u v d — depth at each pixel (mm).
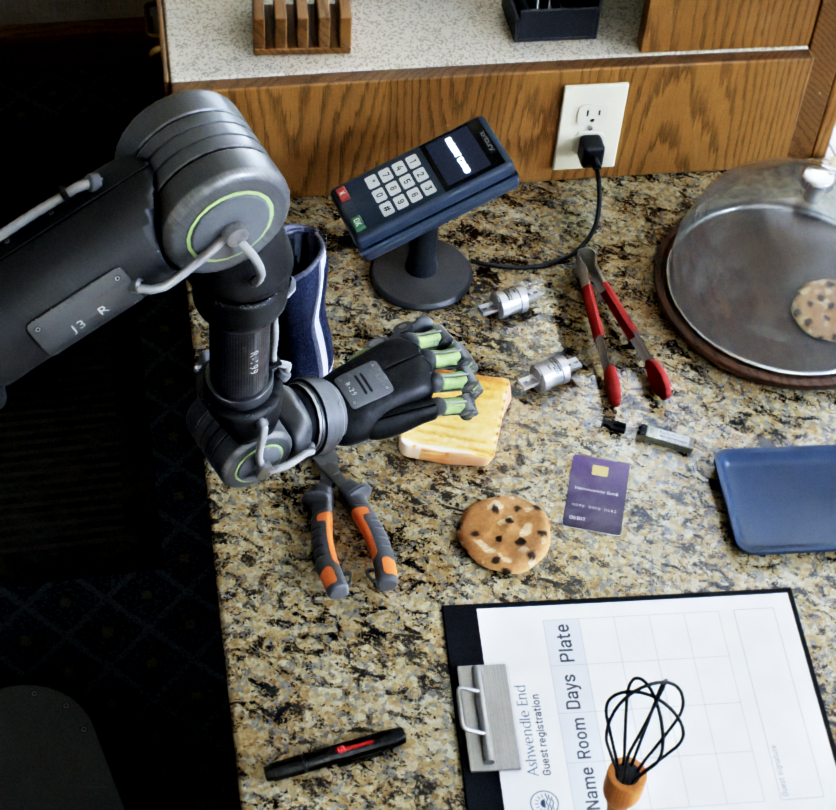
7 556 2345
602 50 1718
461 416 1415
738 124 1787
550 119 1738
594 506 1510
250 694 1359
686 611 1434
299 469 1520
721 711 1369
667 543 1488
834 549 1476
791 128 1804
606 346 1647
